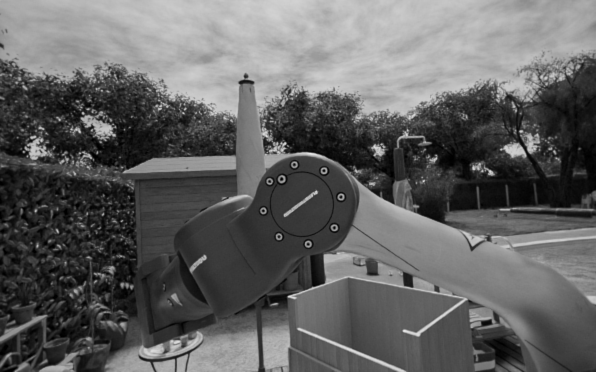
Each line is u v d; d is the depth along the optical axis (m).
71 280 3.647
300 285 4.622
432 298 1.883
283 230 0.186
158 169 4.558
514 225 11.542
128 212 5.505
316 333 2.114
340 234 0.182
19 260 2.942
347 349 1.623
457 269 0.183
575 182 20.785
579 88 14.588
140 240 4.364
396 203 3.540
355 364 1.580
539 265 0.183
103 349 2.789
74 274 3.808
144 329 0.326
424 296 1.921
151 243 4.400
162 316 0.292
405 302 2.019
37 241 3.164
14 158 2.764
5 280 2.734
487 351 2.305
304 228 0.183
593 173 17.995
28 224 3.121
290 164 0.187
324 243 0.183
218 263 0.199
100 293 4.422
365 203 0.196
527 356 0.203
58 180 3.546
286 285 4.315
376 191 21.527
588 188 18.152
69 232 3.804
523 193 23.911
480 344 2.369
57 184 3.534
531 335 0.189
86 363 2.702
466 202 22.878
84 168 4.456
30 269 3.035
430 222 0.197
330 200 0.181
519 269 0.179
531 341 0.192
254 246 0.197
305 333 1.863
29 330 2.978
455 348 1.576
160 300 0.286
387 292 2.120
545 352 0.191
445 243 0.186
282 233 0.187
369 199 0.199
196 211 4.550
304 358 1.835
